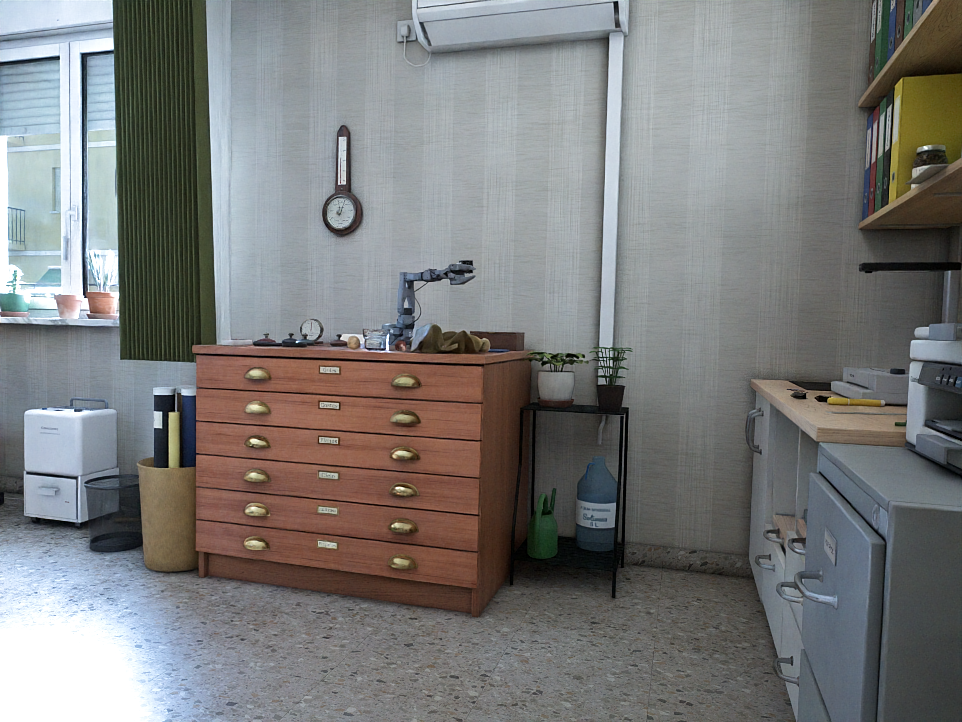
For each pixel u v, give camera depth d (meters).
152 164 2.837
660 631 2.122
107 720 1.580
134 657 1.878
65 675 1.775
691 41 2.593
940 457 0.940
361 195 2.992
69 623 2.078
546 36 2.680
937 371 1.019
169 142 2.803
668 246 2.647
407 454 2.188
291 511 2.339
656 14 2.624
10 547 2.749
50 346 3.501
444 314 2.909
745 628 2.158
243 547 2.397
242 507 2.392
